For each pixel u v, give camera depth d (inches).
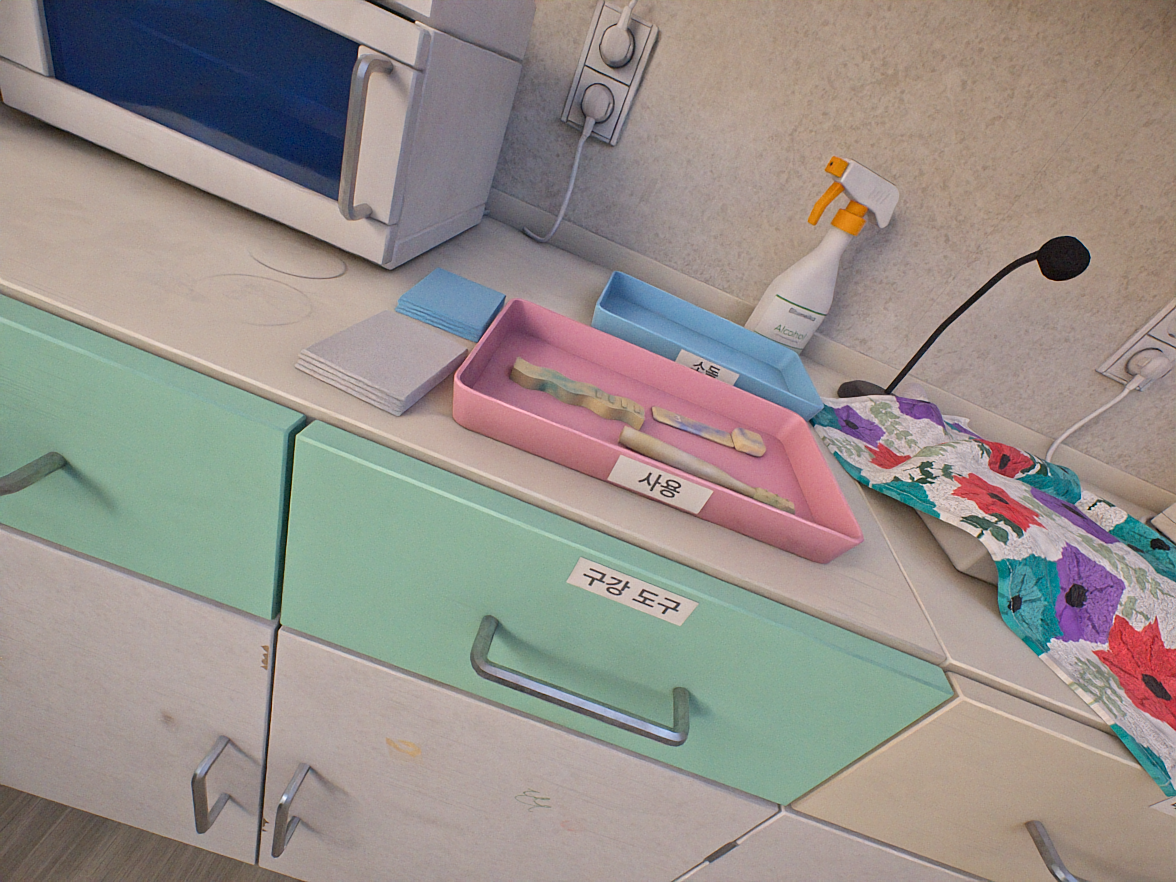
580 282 23.64
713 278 27.22
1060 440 28.28
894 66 21.68
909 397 25.14
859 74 21.98
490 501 10.54
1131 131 21.71
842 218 22.26
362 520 10.94
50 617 14.87
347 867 22.48
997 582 14.98
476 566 11.20
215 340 10.98
